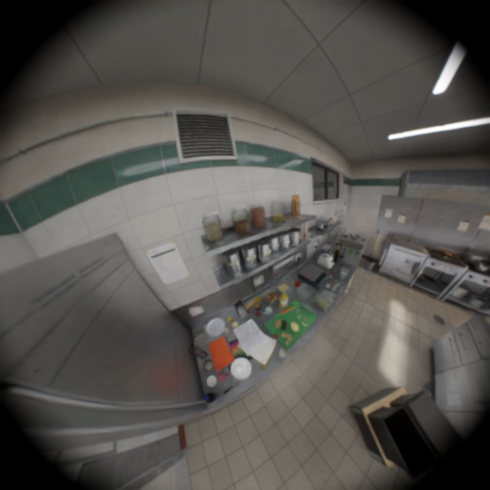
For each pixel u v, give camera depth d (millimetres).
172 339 512
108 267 282
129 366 170
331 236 1865
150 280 590
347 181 1838
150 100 242
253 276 1071
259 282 1096
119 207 385
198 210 638
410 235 1162
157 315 505
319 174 2890
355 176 1908
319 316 787
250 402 594
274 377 811
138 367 197
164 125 351
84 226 286
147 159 383
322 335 1130
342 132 813
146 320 391
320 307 867
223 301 979
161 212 526
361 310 1207
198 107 383
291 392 624
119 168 319
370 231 2040
